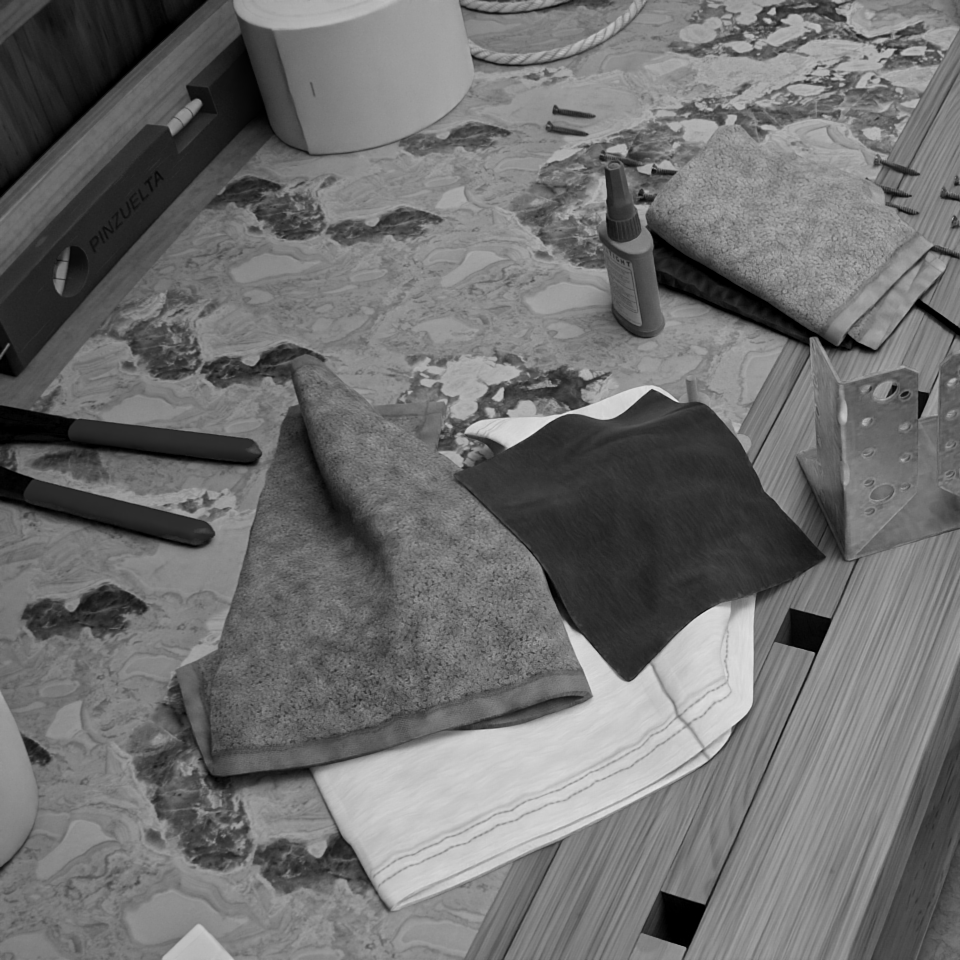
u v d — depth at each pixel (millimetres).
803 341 846
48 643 746
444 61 988
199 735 695
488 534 718
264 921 643
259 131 1026
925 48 1033
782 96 1002
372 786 672
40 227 911
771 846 658
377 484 732
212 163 1006
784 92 1005
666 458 747
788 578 742
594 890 648
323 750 681
